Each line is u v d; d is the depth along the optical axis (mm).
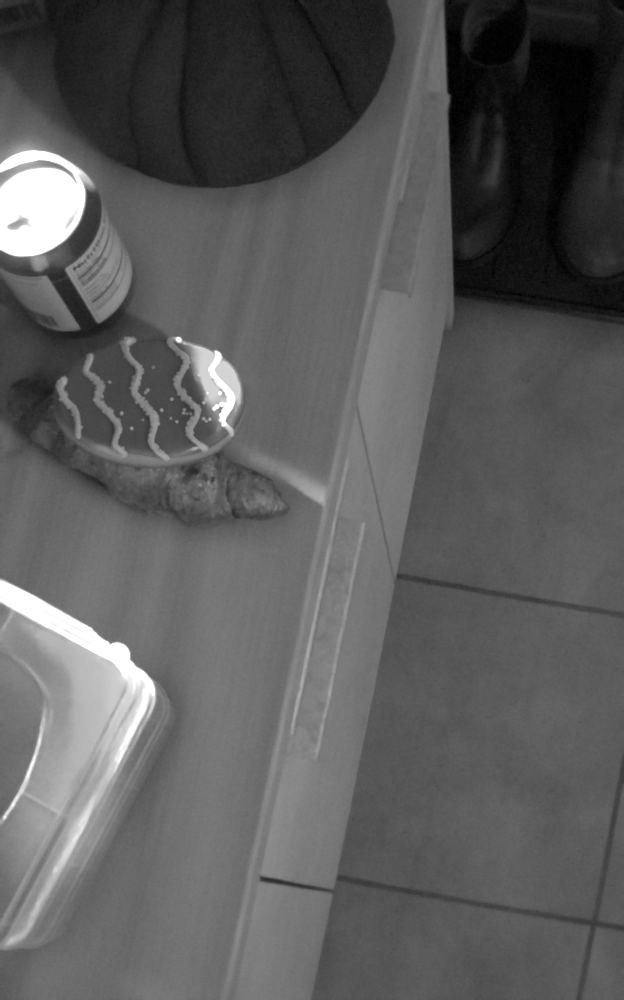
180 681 853
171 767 842
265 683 849
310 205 917
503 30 1833
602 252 1789
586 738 1713
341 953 1677
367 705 1590
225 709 847
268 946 1125
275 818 1040
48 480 888
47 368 905
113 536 877
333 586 1049
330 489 874
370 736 1734
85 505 883
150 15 825
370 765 1726
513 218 1845
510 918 1671
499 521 1782
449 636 1754
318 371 891
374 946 1676
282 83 848
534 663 1739
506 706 1729
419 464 1806
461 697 1736
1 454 894
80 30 841
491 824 1698
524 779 1708
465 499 1791
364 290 900
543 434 1803
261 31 823
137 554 873
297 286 905
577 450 1795
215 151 870
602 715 1718
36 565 876
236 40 819
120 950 819
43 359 907
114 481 848
